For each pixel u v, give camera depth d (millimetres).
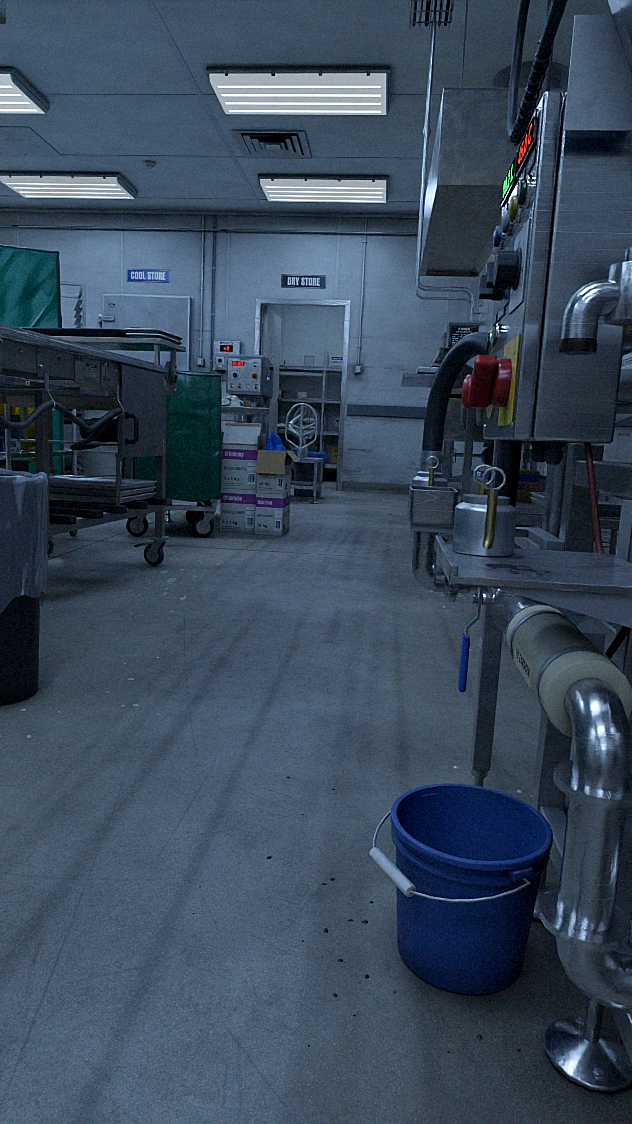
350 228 8121
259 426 4609
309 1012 807
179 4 4249
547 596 544
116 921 942
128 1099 693
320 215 8102
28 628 1655
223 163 6739
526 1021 808
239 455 4569
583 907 515
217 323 8434
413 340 8246
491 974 836
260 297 8339
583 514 913
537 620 680
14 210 8429
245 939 919
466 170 4007
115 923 938
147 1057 740
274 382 9212
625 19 608
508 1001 836
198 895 1002
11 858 1067
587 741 507
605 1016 820
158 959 878
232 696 1761
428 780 1371
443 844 977
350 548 4184
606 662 550
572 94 640
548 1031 783
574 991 856
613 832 504
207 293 8391
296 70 4894
